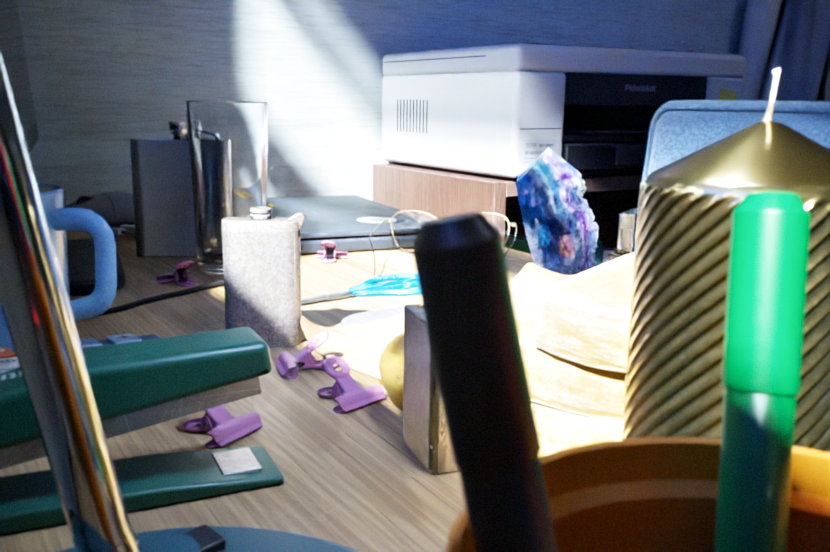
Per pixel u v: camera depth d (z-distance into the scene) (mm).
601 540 134
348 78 1234
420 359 356
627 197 1515
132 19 1066
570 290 338
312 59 1200
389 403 434
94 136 1068
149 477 330
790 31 1603
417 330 357
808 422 218
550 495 131
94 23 1044
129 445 379
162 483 325
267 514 318
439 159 1131
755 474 125
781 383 125
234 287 519
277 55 1172
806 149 222
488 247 96
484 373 98
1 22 591
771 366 125
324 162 1238
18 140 157
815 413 218
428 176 1122
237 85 1151
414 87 1169
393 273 760
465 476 102
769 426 125
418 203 1150
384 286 684
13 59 672
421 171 1139
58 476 175
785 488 126
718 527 130
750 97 1608
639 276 243
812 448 220
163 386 316
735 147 227
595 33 1459
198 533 256
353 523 312
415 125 1176
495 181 1010
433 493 336
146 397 314
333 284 711
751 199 128
